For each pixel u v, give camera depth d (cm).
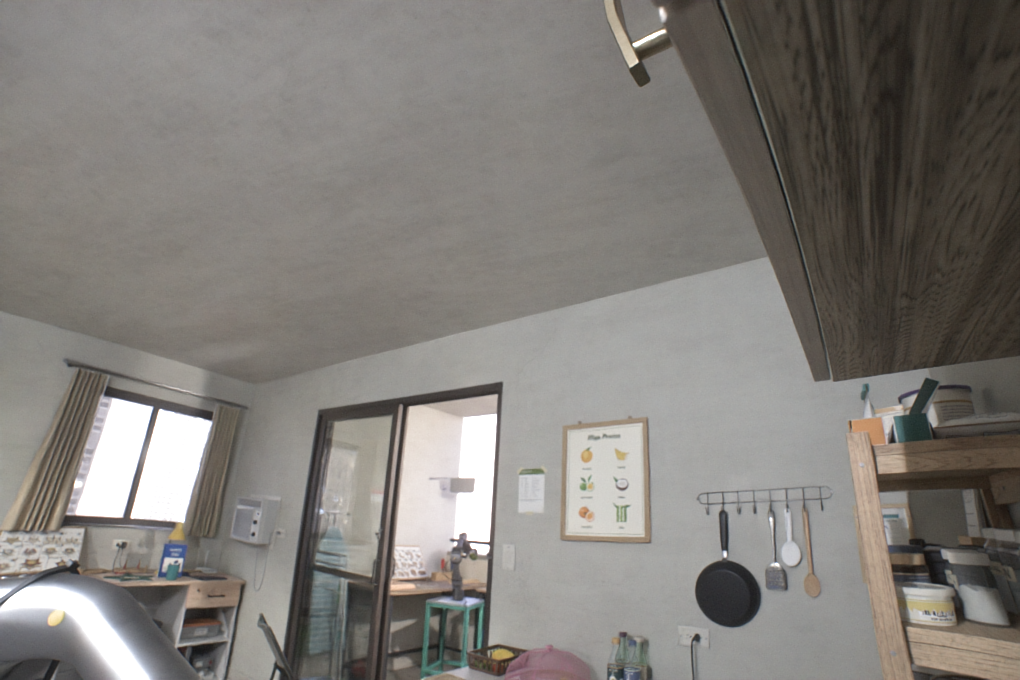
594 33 110.1
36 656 26.3
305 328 301.6
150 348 362.1
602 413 221.5
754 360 187.9
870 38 13.1
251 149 151.1
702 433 190.9
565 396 236.6
